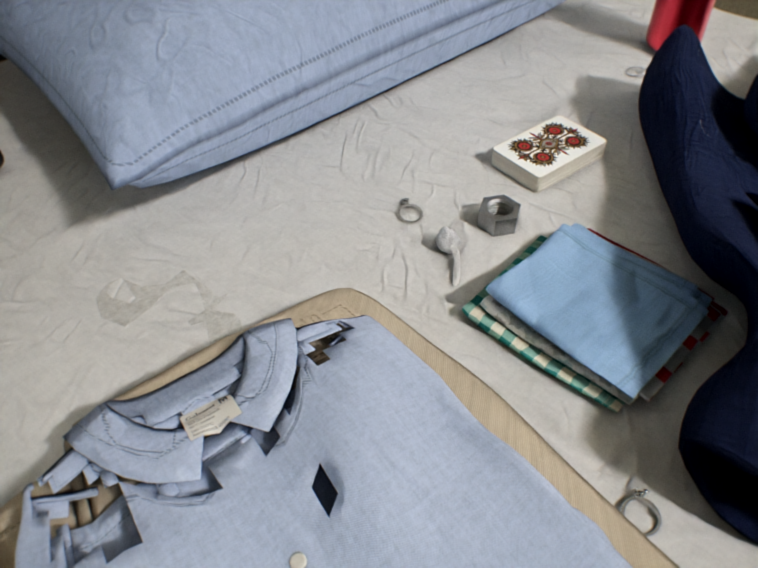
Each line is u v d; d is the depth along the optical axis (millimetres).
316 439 302
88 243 490
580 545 256
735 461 286
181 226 501
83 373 400
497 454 289
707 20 654
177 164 446
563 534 260
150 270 466
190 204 522
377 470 281
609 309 404
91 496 303
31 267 473
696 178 435
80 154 581
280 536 275
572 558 253
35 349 415
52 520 305
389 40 534
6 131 615
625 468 343
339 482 282
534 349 395
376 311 399
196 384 350
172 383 353
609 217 495
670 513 325
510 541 262
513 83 650
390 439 295
